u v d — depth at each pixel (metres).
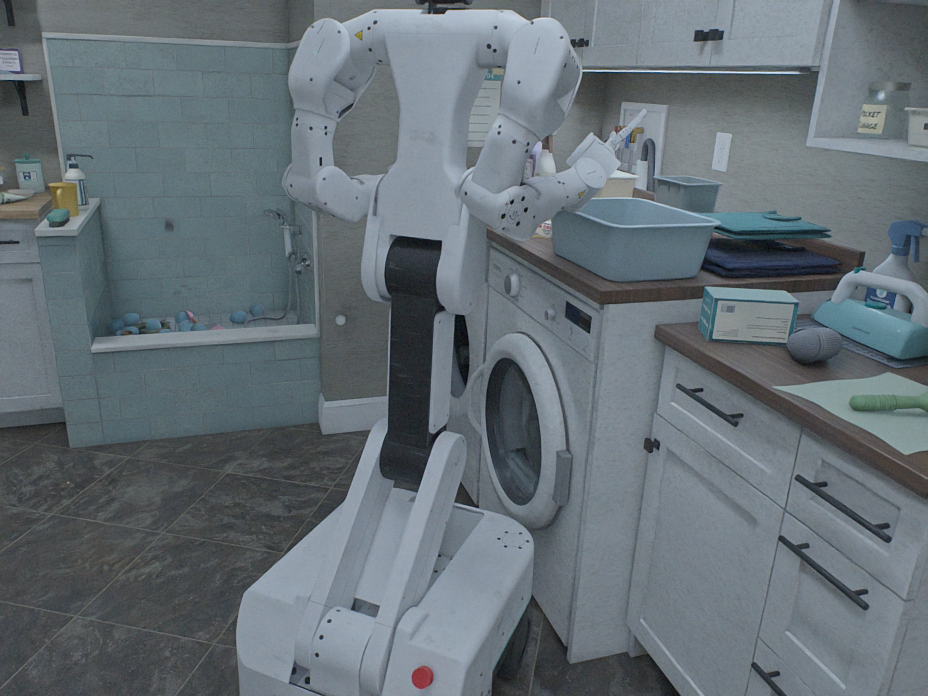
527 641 1.938
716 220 1.693
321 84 1.474
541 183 1.513
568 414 1.839
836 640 1.267
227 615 2.068
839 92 1.582
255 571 2.253
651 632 1.832
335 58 1.458
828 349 1.425
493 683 1.870
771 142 2.150
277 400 3.127
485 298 2.349
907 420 1.221
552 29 1.301
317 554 1.715
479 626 1.510
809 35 1.562
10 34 2.997
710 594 1.596
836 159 1.933
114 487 2.670
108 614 2.054
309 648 1.496
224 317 3.568
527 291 2.009
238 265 3.568
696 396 1.509
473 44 1.376
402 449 1.624
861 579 1.196
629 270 1.643
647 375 1.702
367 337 3.048
